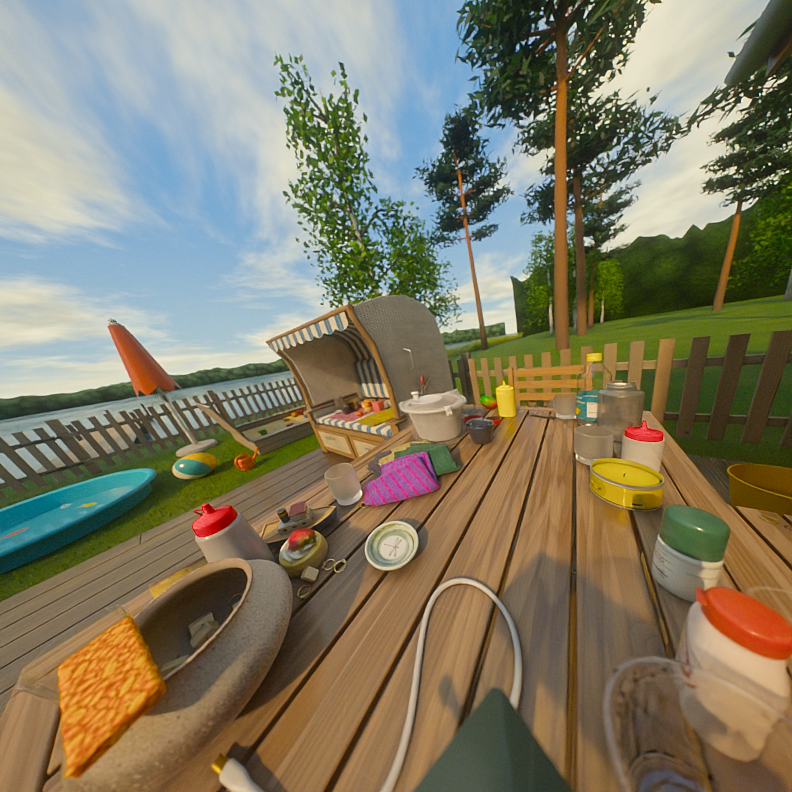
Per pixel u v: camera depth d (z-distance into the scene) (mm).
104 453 2781
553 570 307
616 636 234
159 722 172
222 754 198
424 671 232
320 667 248
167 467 2544
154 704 176
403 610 289
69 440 2617
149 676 175
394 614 287
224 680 195
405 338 1382
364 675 236
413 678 225
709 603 154
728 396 1253
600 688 203
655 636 230
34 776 206
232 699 193
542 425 765
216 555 319
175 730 172
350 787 176
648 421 673
